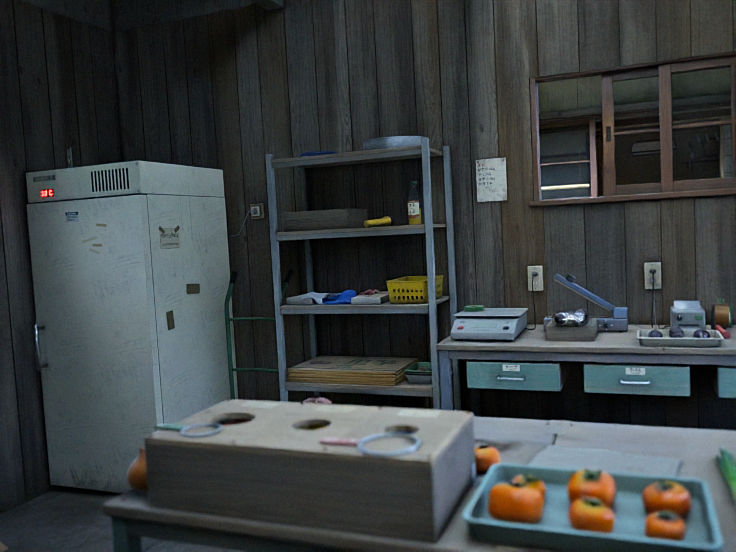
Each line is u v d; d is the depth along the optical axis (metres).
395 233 3.141
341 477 1.180
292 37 3.710
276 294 3.401
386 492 1.150
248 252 3.937
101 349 3.408
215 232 3.811
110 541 2.977
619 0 3.088
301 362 3.854
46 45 3.690
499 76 3.311
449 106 3.419
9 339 3.433
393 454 1.148
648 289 3.143
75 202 3.393
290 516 1.225
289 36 3.716
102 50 4.075
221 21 3.865
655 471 1.379
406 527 1.141
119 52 4.155
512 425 1.760
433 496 1.119
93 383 3.446
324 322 3.781
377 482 1.154
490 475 1.313
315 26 3.653
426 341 3.567
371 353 3.691
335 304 3.342
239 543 1.270
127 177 3.271
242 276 3.956
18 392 3.473
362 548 1.161
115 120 4.172
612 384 2.666
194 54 3.955
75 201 3.393
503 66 3.300
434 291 3.097
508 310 3.127
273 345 3.918
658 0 3.025
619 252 3.177
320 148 3.711
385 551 1.145
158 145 4.104
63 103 3.791
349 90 3.618
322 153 3.386
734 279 3.009
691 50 3.002
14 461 3.443
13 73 3.492
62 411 3.542
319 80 3.670
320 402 1.841
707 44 2.972
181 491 1.313
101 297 3.381
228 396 3.891
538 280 3.290
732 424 3.059
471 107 3.380
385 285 3.630
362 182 3.631
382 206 3.601
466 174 3.415
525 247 3.331
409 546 1.128
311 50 3.675
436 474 1.134
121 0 4.129
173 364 3.442
